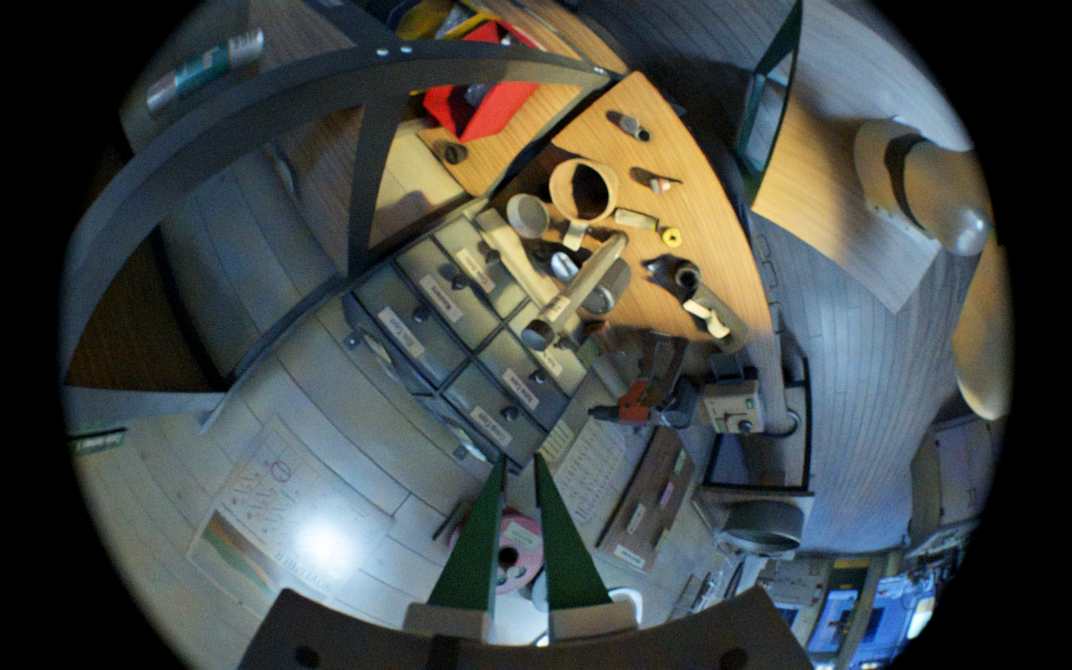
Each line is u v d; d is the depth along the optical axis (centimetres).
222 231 27.1
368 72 9.3
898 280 17.5
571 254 62.4
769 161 26.1
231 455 25.1
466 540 8.3
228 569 15.6
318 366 39.1
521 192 57.4
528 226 62.3
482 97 39.2
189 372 18.4
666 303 56.2
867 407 88.9
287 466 31.8
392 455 44.3
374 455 42.3
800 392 106.5
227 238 28.1
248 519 23.5
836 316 86.5
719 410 54.7
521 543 45.1
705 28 44.1
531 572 44.8
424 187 56.1
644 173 40.2
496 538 9.0
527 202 57.5
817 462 141.4
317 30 7.0
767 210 31.2
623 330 69.2
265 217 33.6
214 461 22.3
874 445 90.6
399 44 10.0
